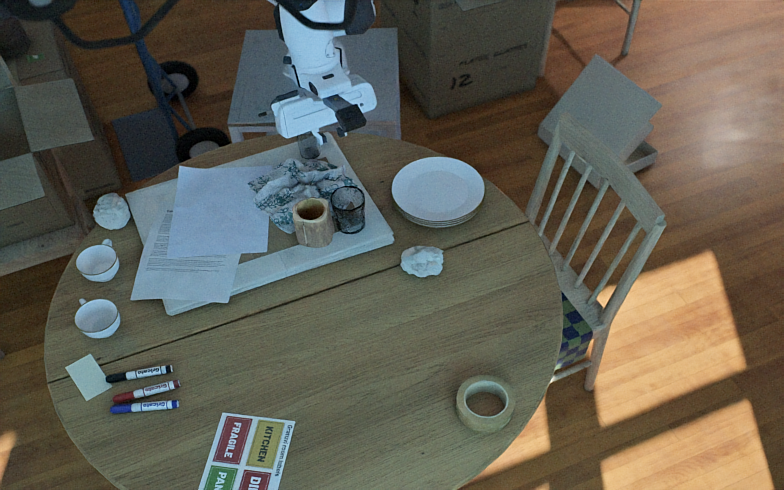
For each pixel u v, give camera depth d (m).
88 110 2.734
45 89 2.141
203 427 1.516
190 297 1.676
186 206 1.828
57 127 2.046
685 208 2.809
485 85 3.079
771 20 3.470
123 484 1.447
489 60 2.978
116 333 1.649
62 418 1.532
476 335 1.634
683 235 2.734
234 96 2.281
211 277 1.703
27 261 2.205
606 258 2.678
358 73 2.334
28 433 2.313
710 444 2.262
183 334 1.646
